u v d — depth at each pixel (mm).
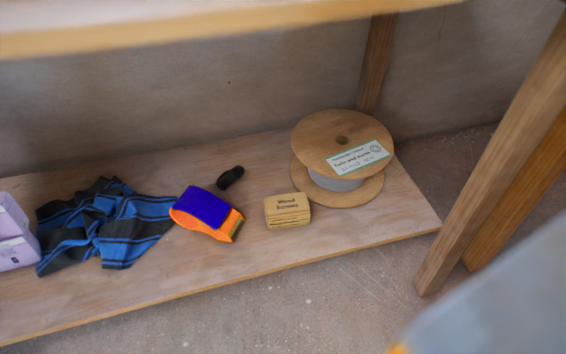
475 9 1150
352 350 985
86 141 1088
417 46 1183
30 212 996
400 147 1470
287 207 958
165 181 1071
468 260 1124
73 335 1001
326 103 1236
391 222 995
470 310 254
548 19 1261
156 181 1070
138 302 846
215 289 1083
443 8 1115
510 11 1194
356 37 1096
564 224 300
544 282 269
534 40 1307
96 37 309
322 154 981
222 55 1017
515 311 255
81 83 967
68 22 298
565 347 241
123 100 1030
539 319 252
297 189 1059
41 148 1066
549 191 1341
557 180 1374
